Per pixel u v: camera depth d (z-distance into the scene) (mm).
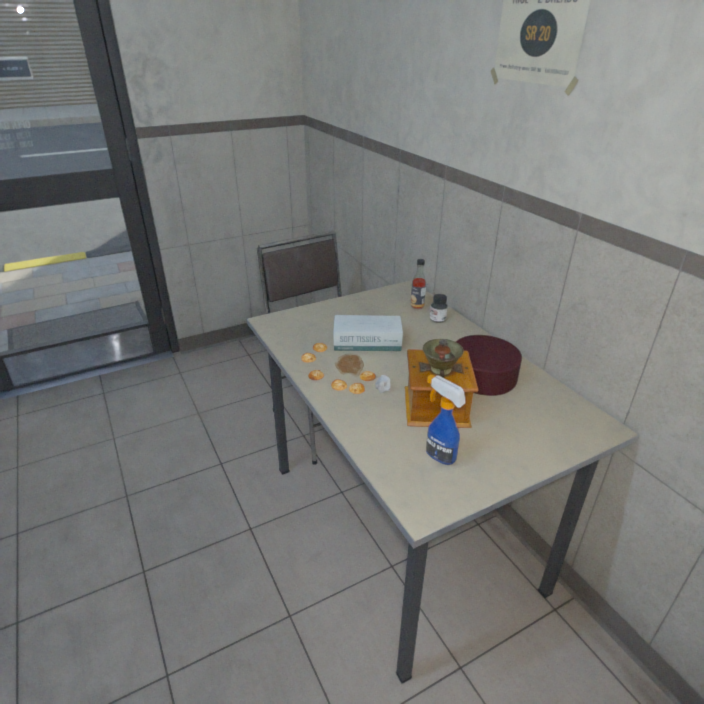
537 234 1565
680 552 1402
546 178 1484
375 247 2455
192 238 2815
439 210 1955
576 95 1336
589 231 1402
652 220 1241
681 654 1483
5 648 1660
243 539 2010
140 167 2559
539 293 1617
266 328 1874
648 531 1478
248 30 2471
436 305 1910
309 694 1552
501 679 1590
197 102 2514
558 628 1724
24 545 1982
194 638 1690
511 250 1677
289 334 1839
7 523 2067
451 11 1647
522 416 1468
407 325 1898
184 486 2235
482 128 1655
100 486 2232
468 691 1562
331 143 2584
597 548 1670
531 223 1575
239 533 2033
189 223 2770
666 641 1519
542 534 1896
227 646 1669
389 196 2236
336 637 1695
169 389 2813
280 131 2766
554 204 1482
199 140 2599
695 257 1175
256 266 3073
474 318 1931
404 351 1750
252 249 3010
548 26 1354
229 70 2514
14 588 1833
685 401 1282
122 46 2272
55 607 1775
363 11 2066
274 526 2062
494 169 1654
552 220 1502
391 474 1280
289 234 3076
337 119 2470
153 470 2312
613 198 1316
